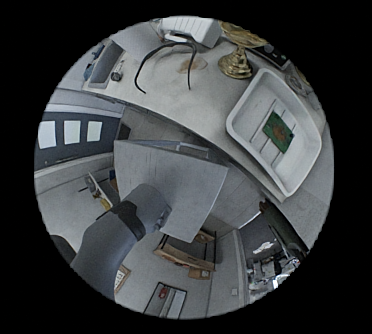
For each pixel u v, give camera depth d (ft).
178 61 0.467
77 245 0.998
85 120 2.226
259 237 3.806
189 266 2.402
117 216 0.454
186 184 0.734
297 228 0.246
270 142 0.478
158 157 0.738
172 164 0.718
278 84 0.232
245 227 3.912
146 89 0.639
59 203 1.333
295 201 0.396
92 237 0.236
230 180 3.500
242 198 3.538
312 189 0.249
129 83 0.656
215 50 0.336
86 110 1.951
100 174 4.446
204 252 3.806
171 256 2.336
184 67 0.482
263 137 0.490
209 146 3.382
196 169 0.671
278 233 0.497
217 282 1.886
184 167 0.695
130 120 4.087
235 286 1.185
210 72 0.452
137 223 0.512
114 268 0.201
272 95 0.344
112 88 0.735
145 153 0.768
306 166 0.302
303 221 0.224
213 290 1.554
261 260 4.509
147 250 2.762
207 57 0.393
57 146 1.308
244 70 0.323
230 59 0.297
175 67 0.500
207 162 0.631
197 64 0.446
